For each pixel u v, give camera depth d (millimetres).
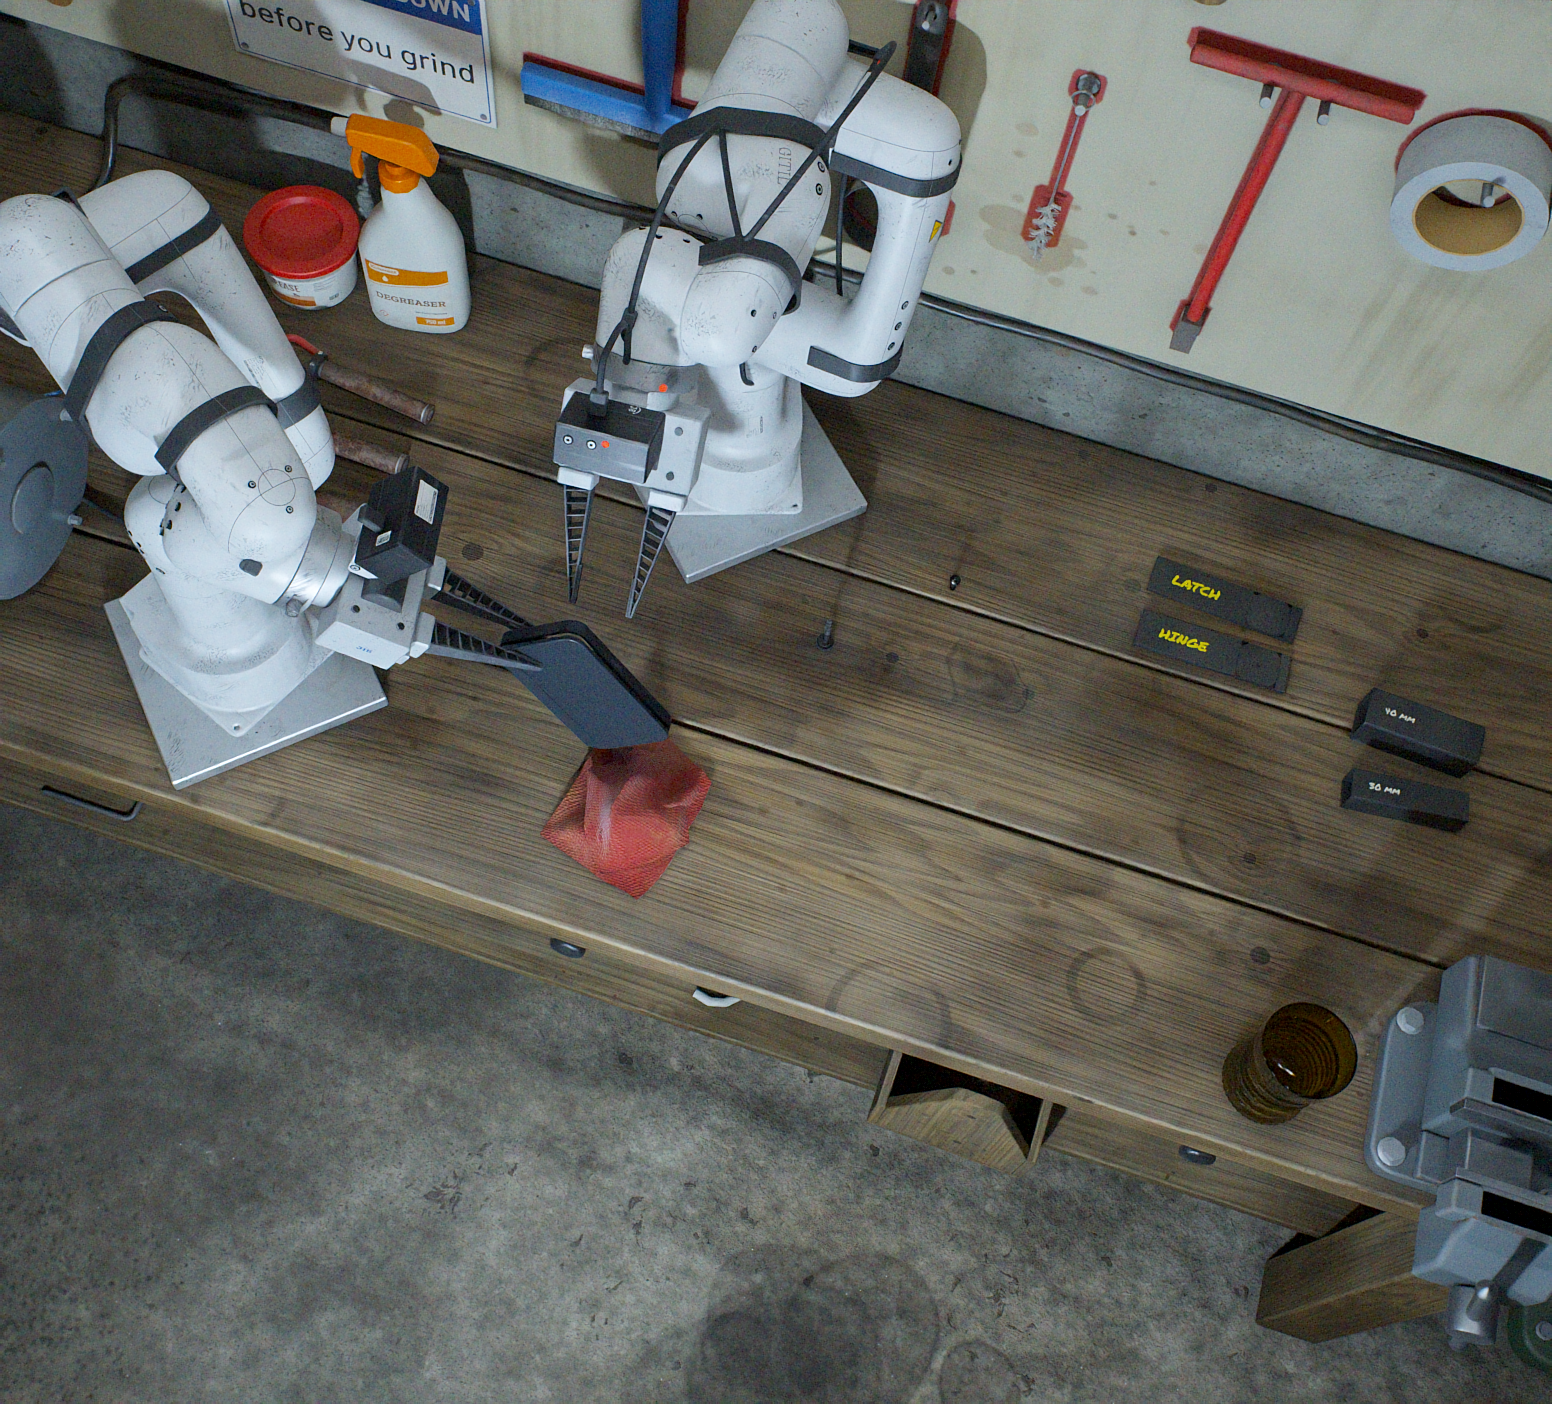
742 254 1173
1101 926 1552
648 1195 2284
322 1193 2250
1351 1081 1508
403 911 2221
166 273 1270
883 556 1703
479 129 1630
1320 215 1411
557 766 1576
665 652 1637
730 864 1548
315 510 1163
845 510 1703
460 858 1529
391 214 1629
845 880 1551
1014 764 1616
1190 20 1287
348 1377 2157
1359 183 1371
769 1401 2185
